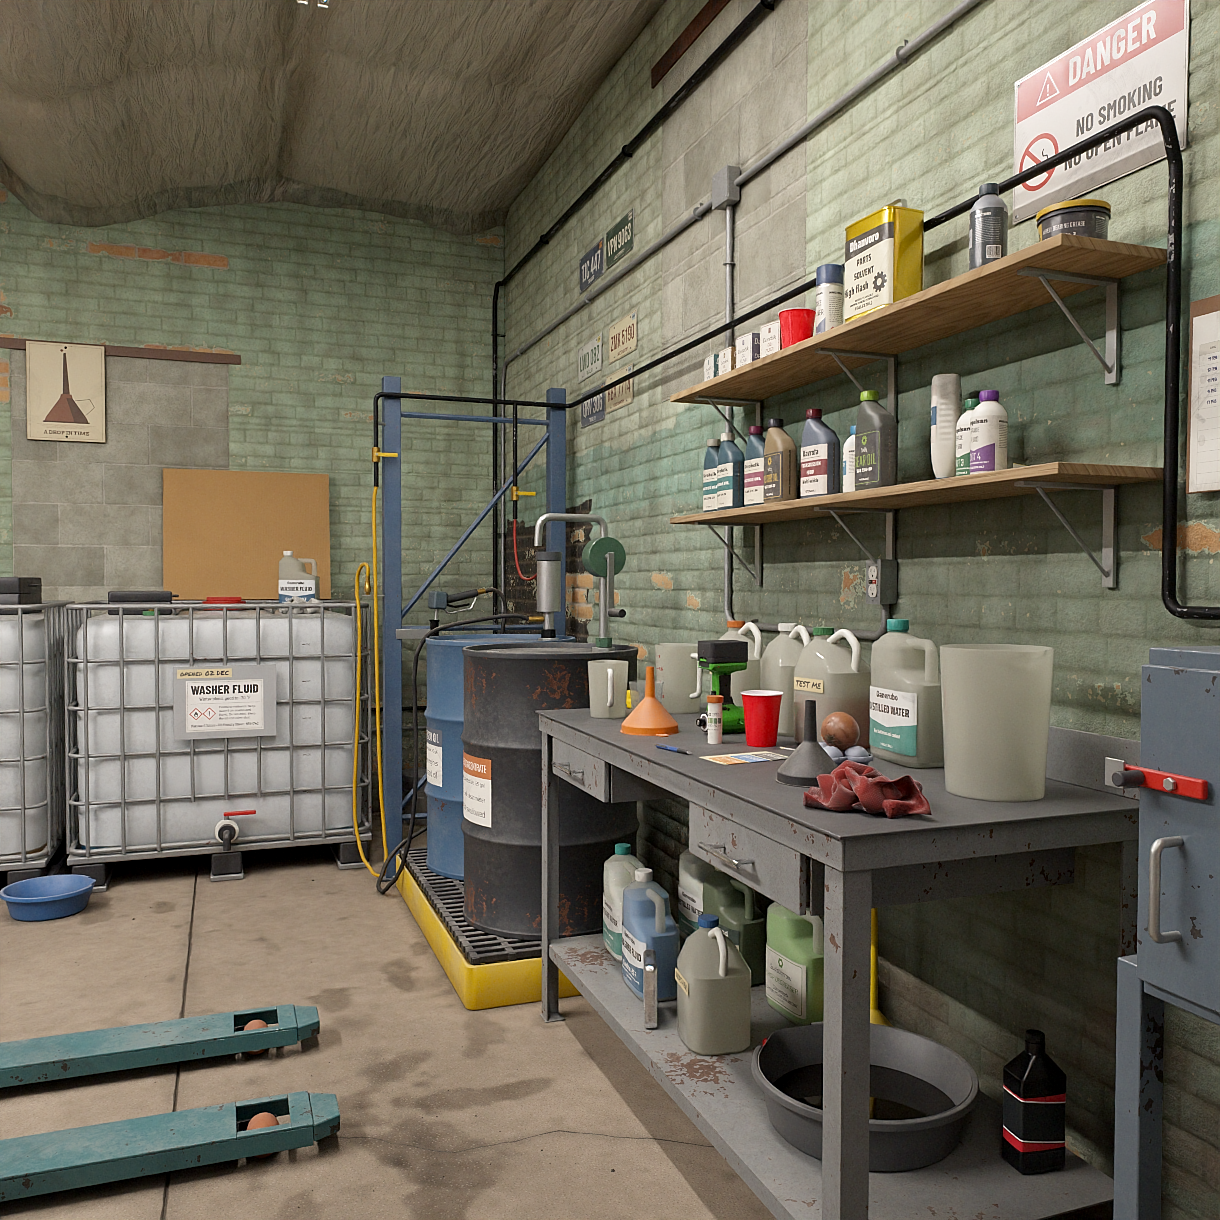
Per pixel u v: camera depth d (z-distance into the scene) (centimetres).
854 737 202.6
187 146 462.4
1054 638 199.0
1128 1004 128.7
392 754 436.3
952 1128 184.6
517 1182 216.7
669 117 367.4
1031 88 202.8
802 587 285.3
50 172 454.7
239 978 327.9
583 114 453.9
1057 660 198.2
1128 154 181.3
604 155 429.7
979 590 218.5
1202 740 117.1
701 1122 201.3
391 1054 275.3
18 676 410.0
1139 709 180.7
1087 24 190.2
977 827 160.7
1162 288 175.8
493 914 323.8
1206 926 116.8
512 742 318.6
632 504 403.6
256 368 538.2
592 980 269.2
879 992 253.3
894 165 244.9
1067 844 167.0
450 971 324.5
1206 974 116.9
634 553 402.4
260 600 529.7
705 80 340.0
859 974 154.6
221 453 533.4
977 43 217.9
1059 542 197.4
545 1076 263.3
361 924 379.9
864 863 153.6
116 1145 215.4
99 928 374.8
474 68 406.3
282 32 388.0
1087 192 191.2
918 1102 200.1
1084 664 192.0
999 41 212.4
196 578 519.6
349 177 518.0
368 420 558.7
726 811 187.1
